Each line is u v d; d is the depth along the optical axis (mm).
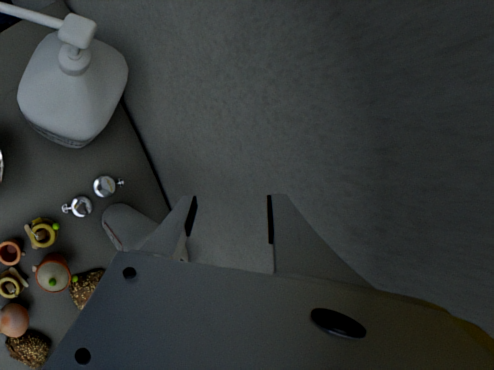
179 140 312
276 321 51
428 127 93
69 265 496
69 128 291
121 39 331
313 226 148
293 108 130
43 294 517
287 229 85
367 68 97
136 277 92
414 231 109
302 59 115
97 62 236
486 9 80
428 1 84
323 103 114
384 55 93
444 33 84
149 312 76
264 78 141
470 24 82
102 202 466
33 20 181
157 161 426
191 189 337
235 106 181
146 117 387
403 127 97
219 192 264
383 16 90
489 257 100
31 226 495
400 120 97
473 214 97
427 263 112
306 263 70
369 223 120
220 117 207
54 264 430
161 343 64
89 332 81
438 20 84
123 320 79
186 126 278
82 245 485
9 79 481
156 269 90
